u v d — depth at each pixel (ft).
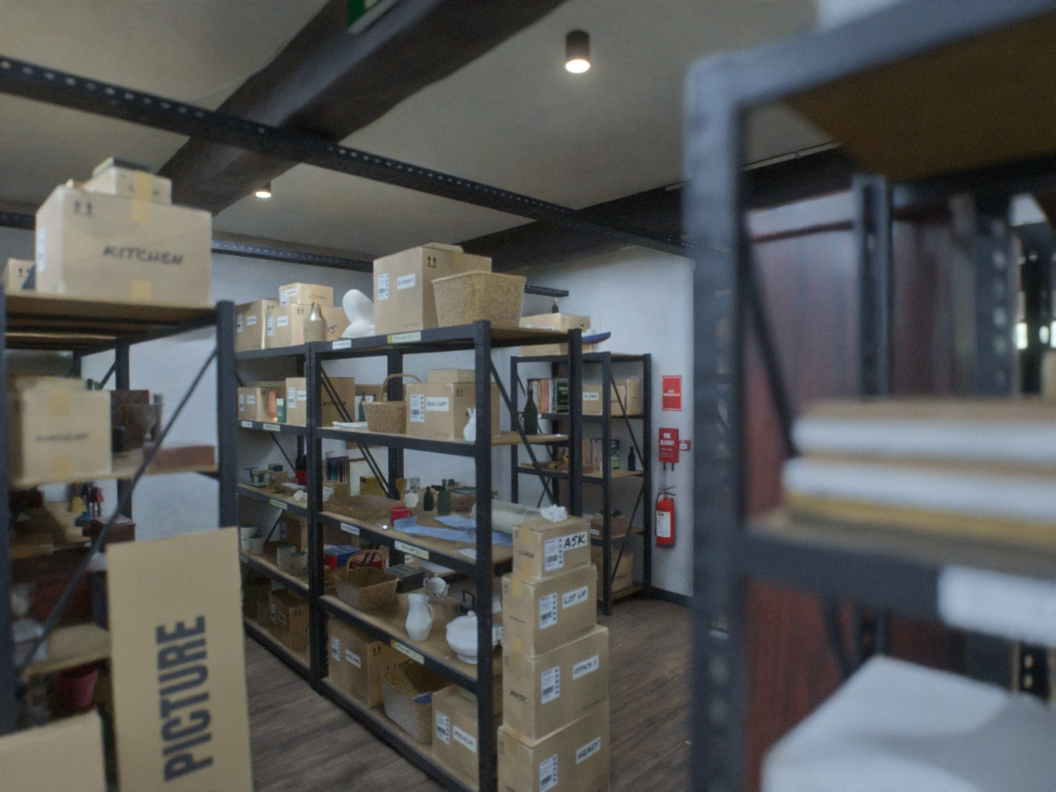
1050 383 3.407
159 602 5.654
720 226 2.380
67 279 5.519
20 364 12.977
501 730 8.404
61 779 4.954
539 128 9.597
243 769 6.020
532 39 7.081
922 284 3.881
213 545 6.015
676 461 16.929
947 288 3.782
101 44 6.999
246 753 6.053
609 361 16.211
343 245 17.560
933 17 1.850
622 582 17.170
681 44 7.187
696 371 2.465
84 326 7.951
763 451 4.662
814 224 4.285
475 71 7.812
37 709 5.773
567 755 8.497
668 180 12.089
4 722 4.971
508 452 22.063
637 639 14.772
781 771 2.356
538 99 8.606
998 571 1.760
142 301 5.843
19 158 10.456
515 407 18.801
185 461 6.213
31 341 10.435
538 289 18.893
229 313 6.213
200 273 6.347
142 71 7.646
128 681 5.430
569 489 9.723
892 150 3.121
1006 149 3.083
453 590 18.414
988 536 1.880
